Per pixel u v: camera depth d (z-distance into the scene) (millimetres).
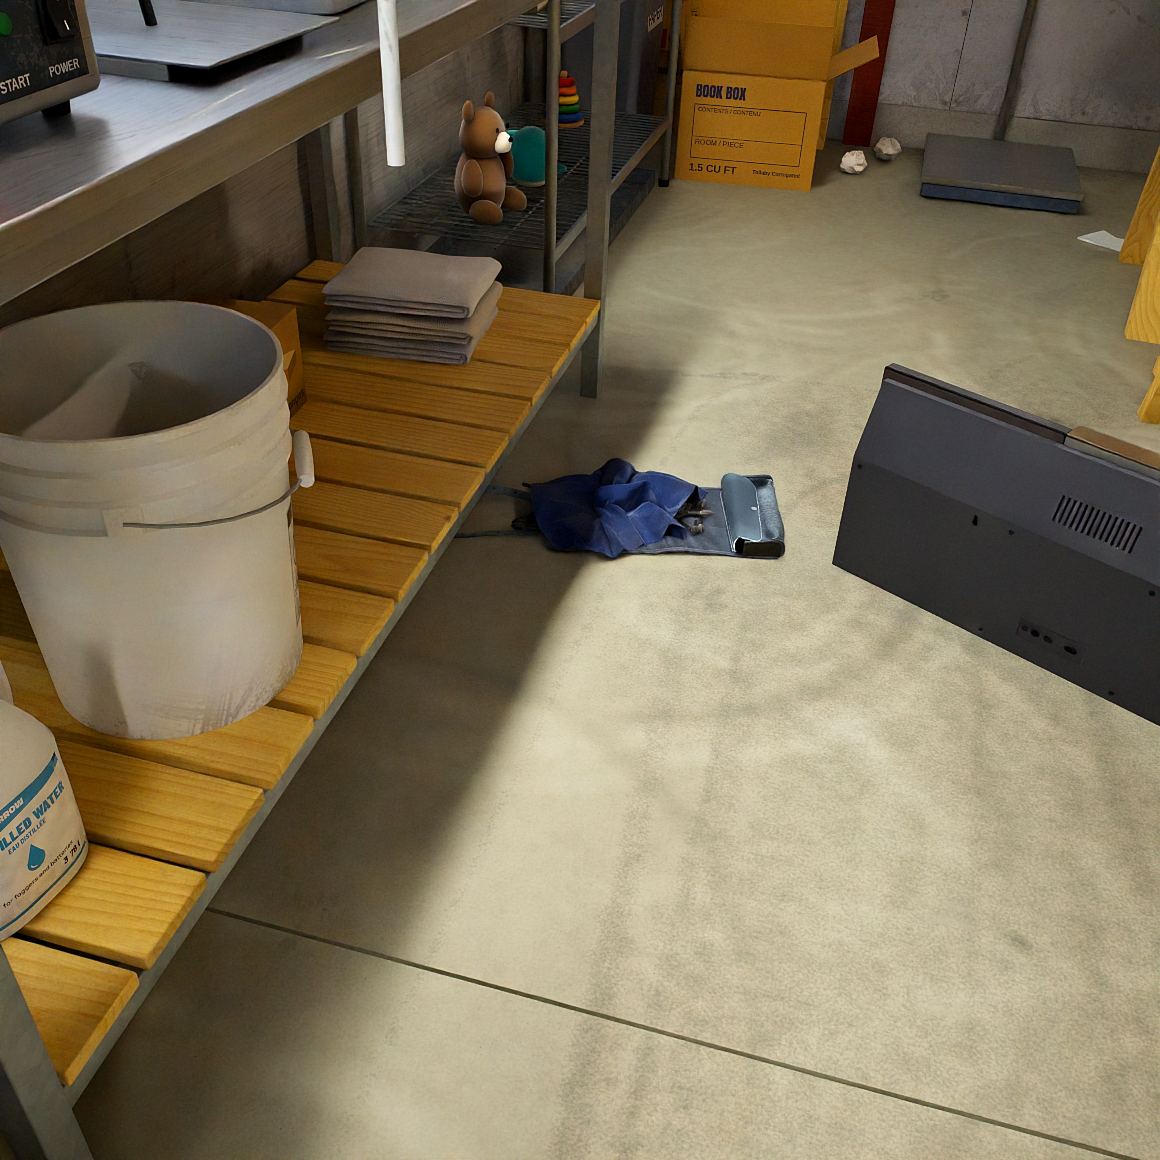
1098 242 3079
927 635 1678
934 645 1660
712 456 2082
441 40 1140
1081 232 3159
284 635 1200
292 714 1197
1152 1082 1119
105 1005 917
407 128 2588
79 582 1032
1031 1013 1176
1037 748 1494
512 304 2091
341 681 1253
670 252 2919
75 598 1046
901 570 1727
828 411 2242
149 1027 1128
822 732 1504
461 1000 1165
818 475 2041
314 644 1309
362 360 1881
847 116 3740
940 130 3736
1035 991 1197
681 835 1352
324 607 1346
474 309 1846
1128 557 1475
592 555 1814
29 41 729
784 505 1955
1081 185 3287
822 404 2265
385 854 1314
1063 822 1391
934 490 1628
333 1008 1152
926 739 1500
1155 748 1502
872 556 1754
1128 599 1491
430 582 1740
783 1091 1098
